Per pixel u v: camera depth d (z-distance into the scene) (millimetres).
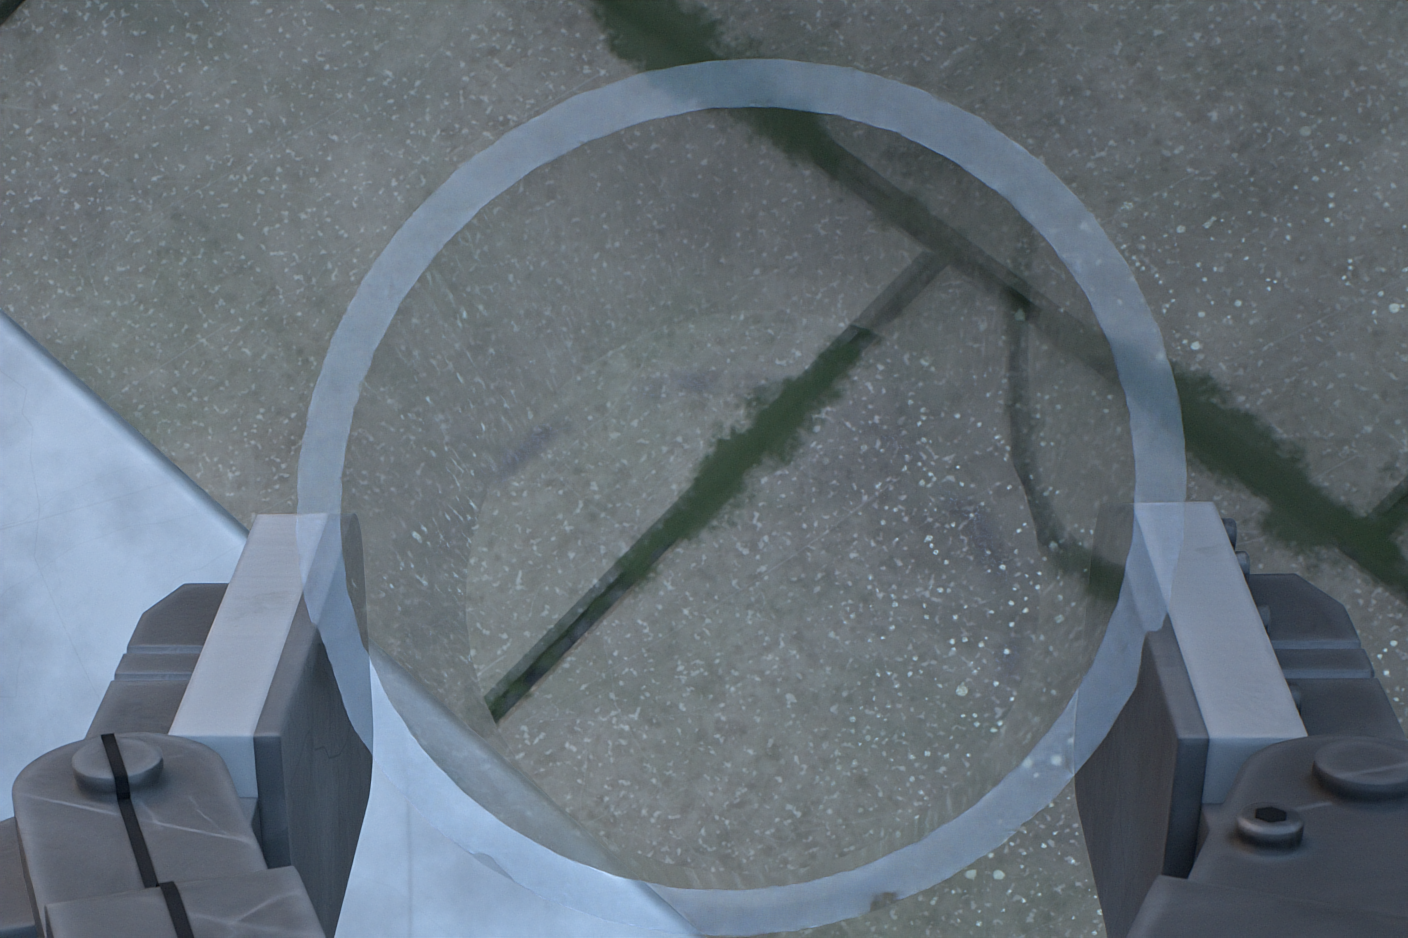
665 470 1184
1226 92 1168
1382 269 1133
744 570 1164
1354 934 113
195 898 123
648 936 311
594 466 1192
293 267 1250
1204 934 114
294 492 1222
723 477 1175
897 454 1161
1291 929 114
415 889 319
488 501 1199
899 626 1142
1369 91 1154
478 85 1252
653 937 311
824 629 1149
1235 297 1145
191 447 1239
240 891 123
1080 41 1190
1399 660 1092
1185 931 114
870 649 1142
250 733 151
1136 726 157
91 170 1288
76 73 1303
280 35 1283
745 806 1137
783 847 1129
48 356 350
